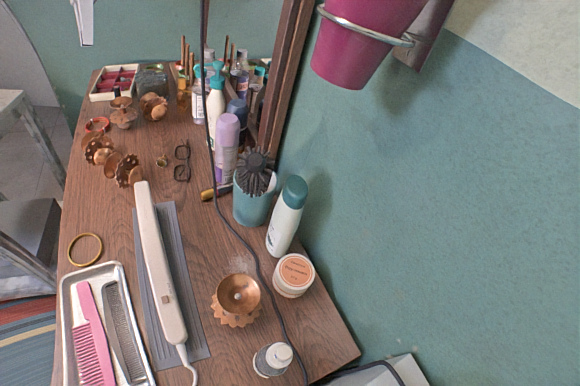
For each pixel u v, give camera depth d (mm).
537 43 132
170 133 620
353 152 337
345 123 339
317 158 417
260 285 422
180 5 760
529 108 146
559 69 125
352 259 384
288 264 412
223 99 533
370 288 356
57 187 1203
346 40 171
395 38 156
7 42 1261
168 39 834
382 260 325
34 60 1353
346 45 174
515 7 137
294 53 364
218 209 493
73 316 302
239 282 344
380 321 347
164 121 646
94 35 689
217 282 408
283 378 331
